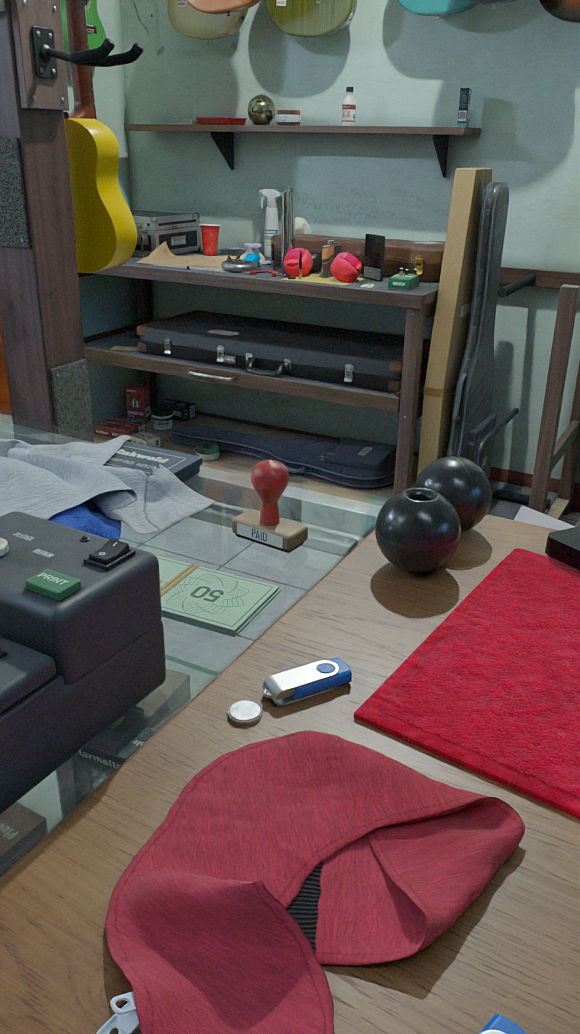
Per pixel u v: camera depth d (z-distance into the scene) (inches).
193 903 13.15
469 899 13.92
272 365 110.47
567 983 12.88
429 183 110.66
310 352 107.07
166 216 119.11
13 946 13.31
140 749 17.66
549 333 110.10
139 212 125.20
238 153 122.34
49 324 60.75
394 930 13.59
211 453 121.34
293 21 106.42
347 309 122.84
